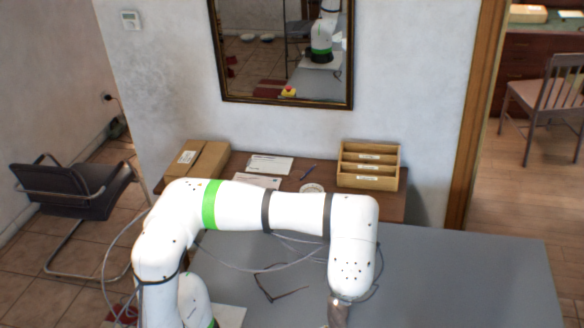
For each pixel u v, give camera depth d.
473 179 2.429
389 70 2.072
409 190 2.410
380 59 2.053
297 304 1.701
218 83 2.330
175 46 2.271
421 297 1.690
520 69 3.820
